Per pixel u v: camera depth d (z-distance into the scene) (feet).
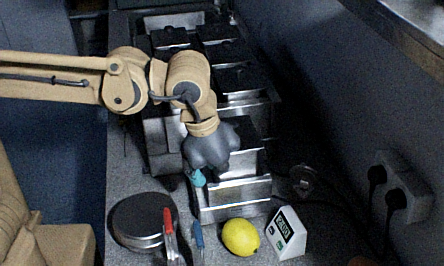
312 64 4.198
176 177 3.857
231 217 3.362
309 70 4.297
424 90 2.554
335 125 3.862
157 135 3.607
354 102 3.442
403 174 2.742
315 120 4.322
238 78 3.800
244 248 3.006
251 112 3.655
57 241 3.581
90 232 3.679
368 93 3.204
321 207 3.504
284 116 4.568
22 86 2.165
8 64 2.119
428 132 2.572
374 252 3.116
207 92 2.173
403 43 1.507
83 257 3.489
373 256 3.110
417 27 1.425
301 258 3.115
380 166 2.888
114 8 7.250
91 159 8.921
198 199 3.346
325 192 3.639
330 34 3.708
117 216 3.188
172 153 3.749
